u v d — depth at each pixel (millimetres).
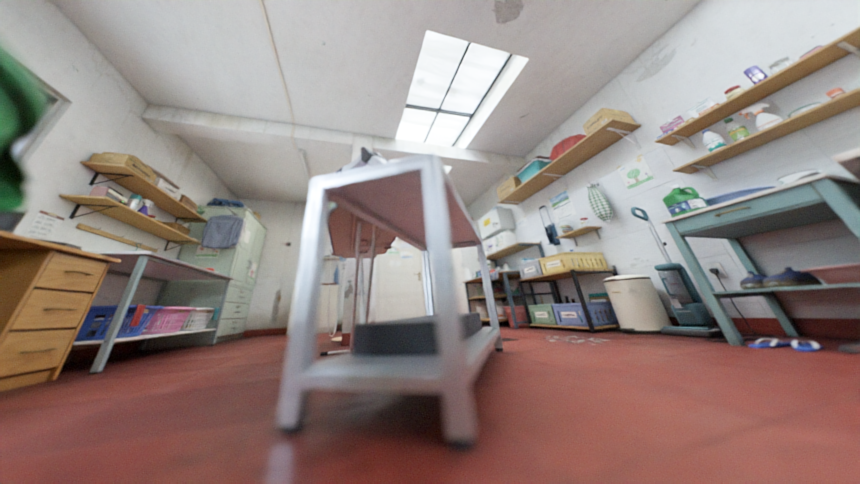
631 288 1755
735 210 1125
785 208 1020
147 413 677
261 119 2533
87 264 1310
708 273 1611
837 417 461
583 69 2178
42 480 400
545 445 421
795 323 1290
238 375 1077
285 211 4278
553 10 1726
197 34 1753
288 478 372
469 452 413
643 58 2050
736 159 1518
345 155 3182
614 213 2206
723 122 1580
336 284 3802
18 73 330
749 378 693
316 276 664
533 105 2544
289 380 549
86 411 720
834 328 1186
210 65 1970
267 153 3061
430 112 2907
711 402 553
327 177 765
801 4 1325
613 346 1271
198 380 1025
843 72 1197
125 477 396
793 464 343
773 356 911
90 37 1736
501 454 403
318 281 660
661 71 1923
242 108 2388
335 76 2118
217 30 1735
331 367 553
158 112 2267
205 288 2705
